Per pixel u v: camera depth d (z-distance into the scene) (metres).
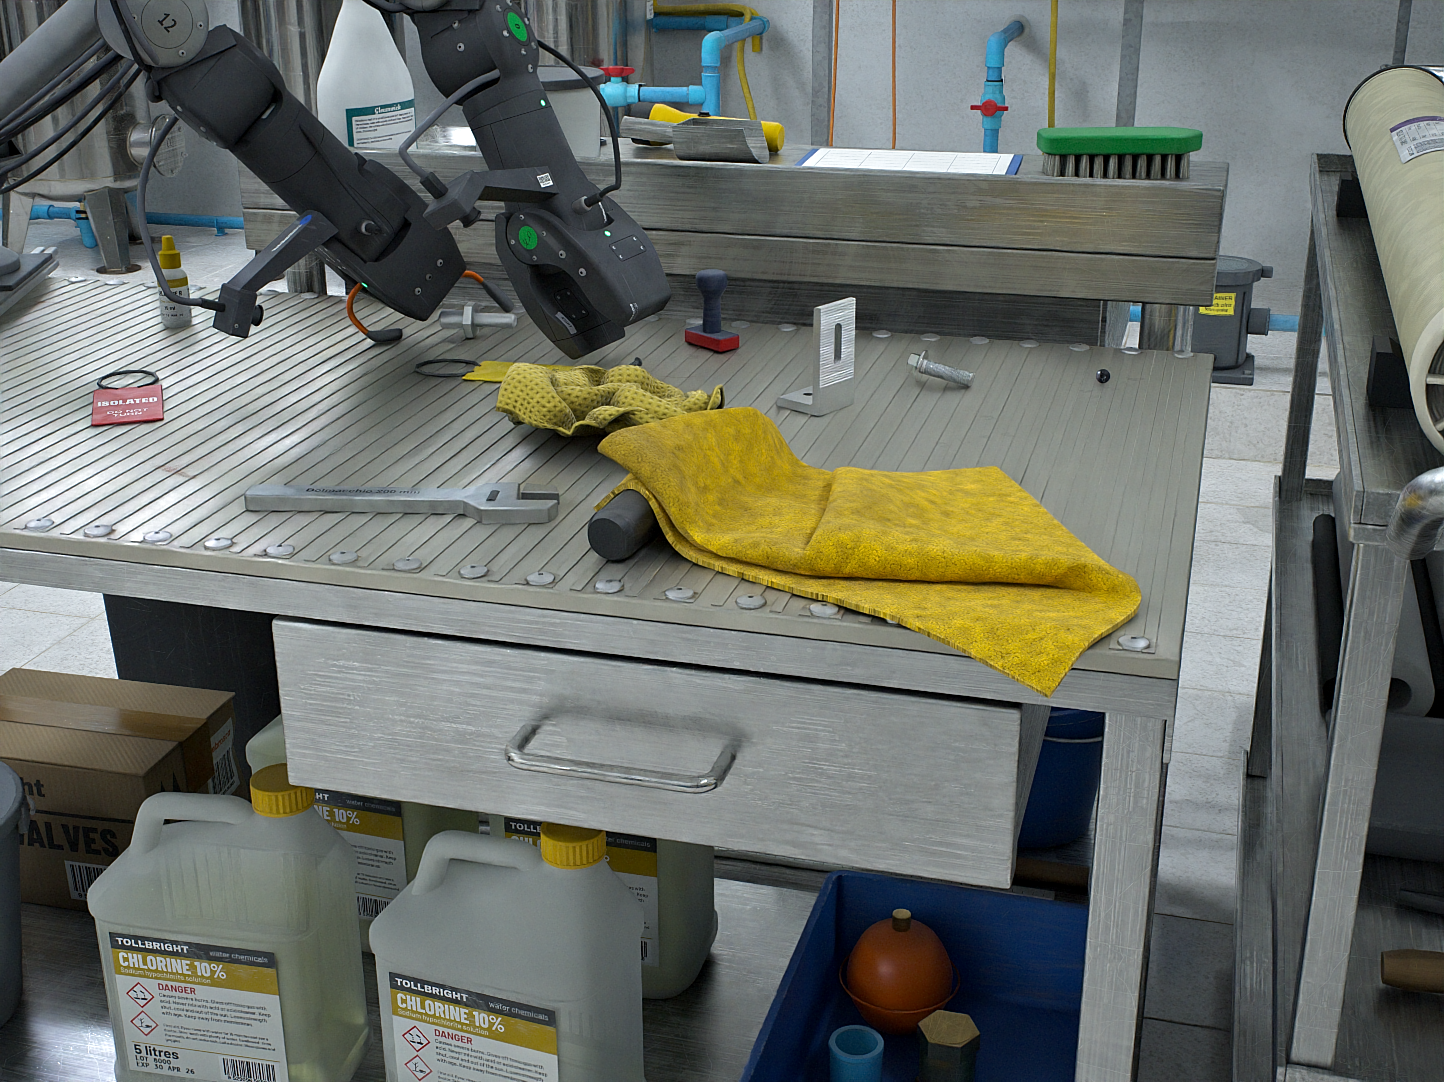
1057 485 1.161
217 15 4.963
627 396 1.219
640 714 1.013
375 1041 1.522
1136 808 0.956
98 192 4.520
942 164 1.863
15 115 1.478
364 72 1.688
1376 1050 1.063
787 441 1.246
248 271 1.377
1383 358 1.070
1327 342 1.239
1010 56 4.414
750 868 1.817
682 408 1.247
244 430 1.276
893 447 1.235
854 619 0.964
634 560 1.042
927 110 4.517
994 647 0.929
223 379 1.397
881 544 0.997
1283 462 1.931
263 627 1.894
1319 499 1.945
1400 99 1.550
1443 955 1.106
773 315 1.652
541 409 1.205
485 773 1.058
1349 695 0.938
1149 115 4.372
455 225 1.632
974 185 1.488
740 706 0.993
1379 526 0.897
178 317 1.545
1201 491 3.437
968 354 1.456
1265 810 1.997
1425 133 1.359
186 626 1.922
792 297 1.640
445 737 1.056
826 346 1.285
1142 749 0.943
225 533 1.089
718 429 1.118
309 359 1.453
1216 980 1.970
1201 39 4.278
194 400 1.348
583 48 4.174
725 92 4.644
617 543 1.031
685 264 1.584
